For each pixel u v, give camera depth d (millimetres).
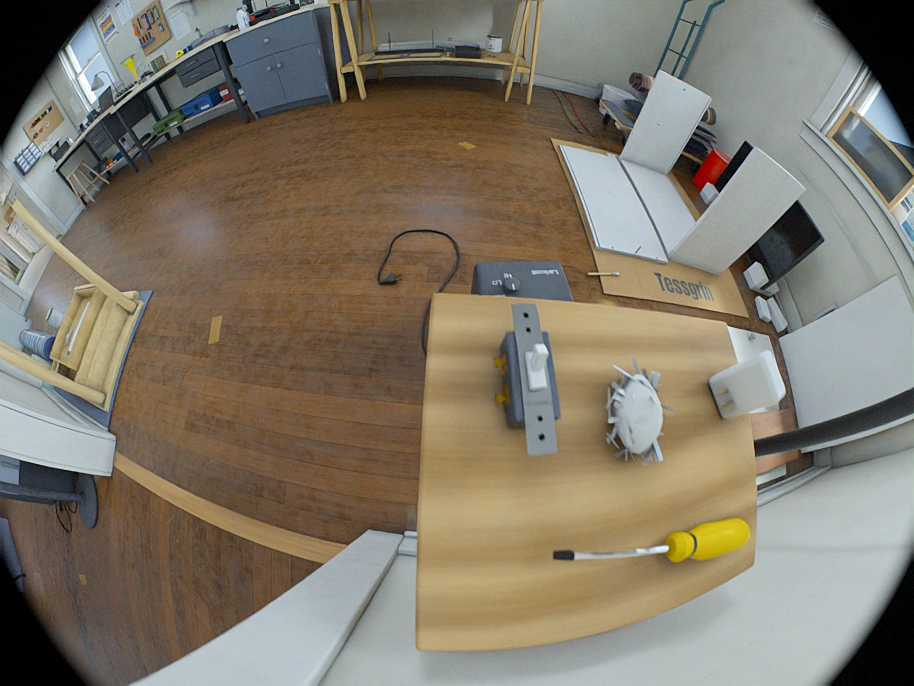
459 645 130
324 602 202
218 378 641
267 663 90
